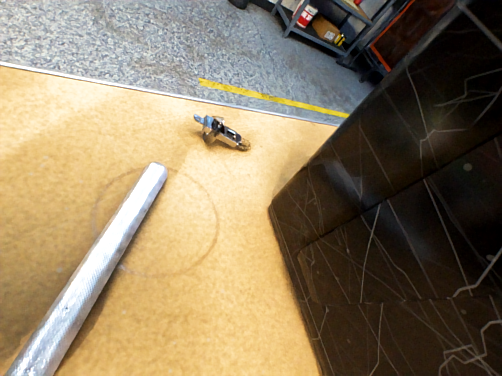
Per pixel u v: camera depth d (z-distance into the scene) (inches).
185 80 53.49
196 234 5.47
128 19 53.59
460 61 2.87
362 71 132.84
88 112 5.56
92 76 41.55
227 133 6.94
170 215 5.37
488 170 2.49
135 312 4.20
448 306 3.11
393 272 3.44
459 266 2.76
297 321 5.71
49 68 38.17
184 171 6.12
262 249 6.19
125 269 4.43
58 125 5.07
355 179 4.20
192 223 5.55
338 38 110.98
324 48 117.52
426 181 2.99
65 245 4.15
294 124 10.01
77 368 3.52
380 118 3.75
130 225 4.40
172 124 6.66
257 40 82.73
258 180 7.33
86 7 48.76
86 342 3.70
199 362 4.32
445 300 3.14
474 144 2.80
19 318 3.47
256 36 83.89
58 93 5.41
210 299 4.94
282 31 99.29
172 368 4.09
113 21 50.82
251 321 5.15
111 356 3.77
